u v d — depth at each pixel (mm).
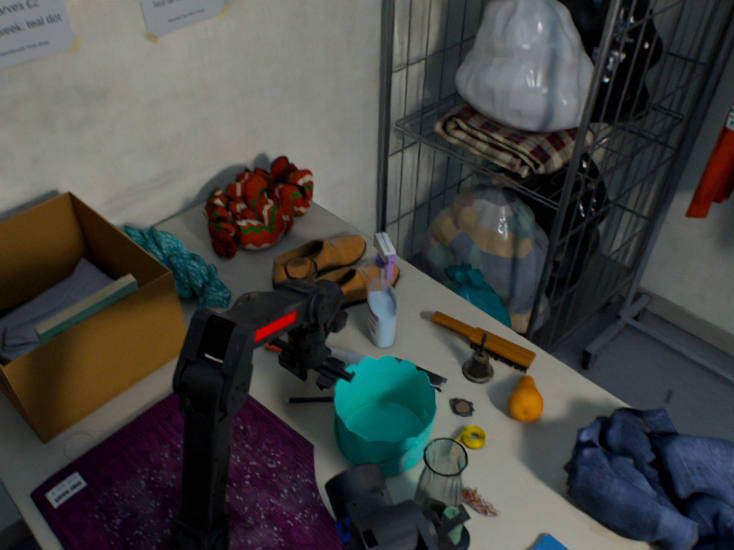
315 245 1595
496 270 2192
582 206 2315
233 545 1065
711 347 2546
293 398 1294
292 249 1647
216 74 1648
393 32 1937
